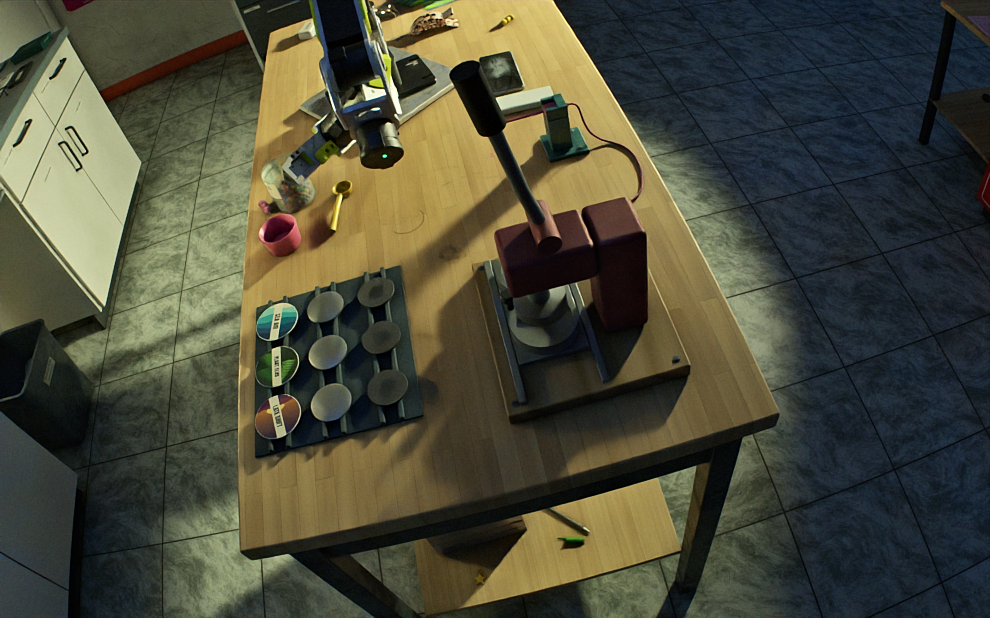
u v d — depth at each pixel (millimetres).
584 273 793
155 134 3241
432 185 1168
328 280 1084
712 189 2248
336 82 870
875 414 1664
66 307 2299
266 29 3144
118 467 2045
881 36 2646
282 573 1740
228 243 2568
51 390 1993
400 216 1137
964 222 1959
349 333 1008
